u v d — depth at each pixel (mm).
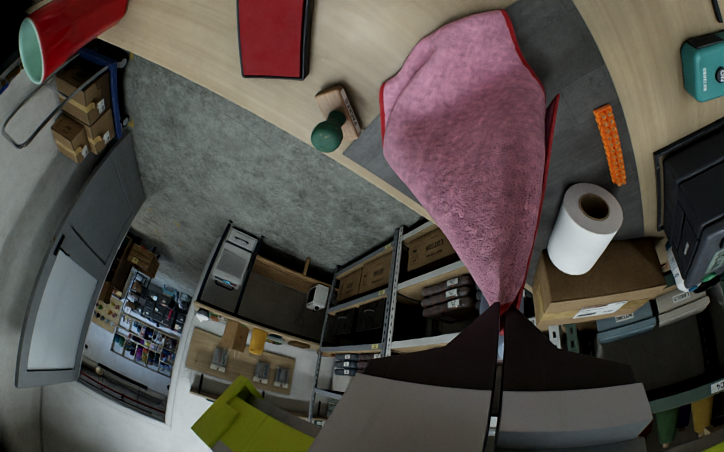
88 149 675
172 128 1105
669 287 499
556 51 142
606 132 183
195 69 163
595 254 256
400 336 2043
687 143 159
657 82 124
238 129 1184
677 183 169
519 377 56
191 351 1719
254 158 1385
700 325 535
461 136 162
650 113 155
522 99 142
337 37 159
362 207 1752
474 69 166
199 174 1497
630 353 786
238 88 194
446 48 146
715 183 122
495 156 135
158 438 1128
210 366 1775
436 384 61
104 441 673
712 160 125
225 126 1155
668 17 64
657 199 245
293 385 2303
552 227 346
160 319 4910
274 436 57
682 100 122
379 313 1737
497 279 115
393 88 190
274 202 1764
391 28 152
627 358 788
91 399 768
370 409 54
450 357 71
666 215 245
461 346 76
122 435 862
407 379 64
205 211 1913
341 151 271
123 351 3863
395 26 150
